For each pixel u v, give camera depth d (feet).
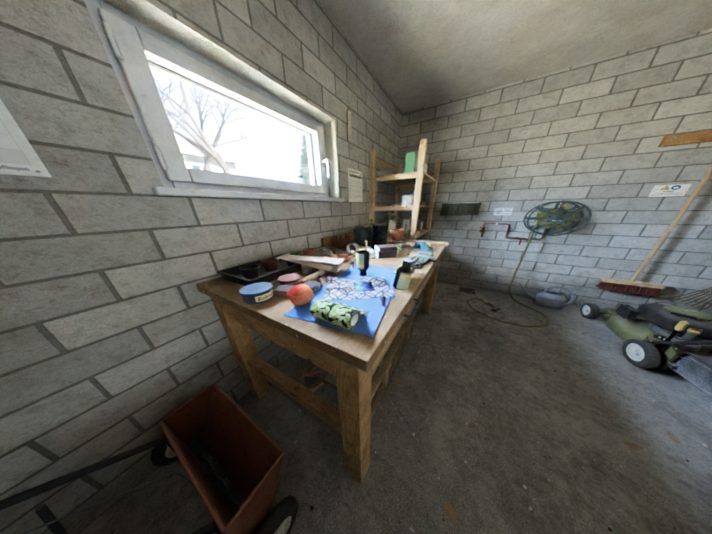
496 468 2.181
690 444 2.370
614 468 2.166
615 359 3.683
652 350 3.293
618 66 3.915
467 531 1.762
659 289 4.600
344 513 1.877
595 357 3.739
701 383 2.792
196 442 2.277
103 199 1.520
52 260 1.384
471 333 4.501
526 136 4.947
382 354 1.680
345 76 3.581
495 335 4.418
